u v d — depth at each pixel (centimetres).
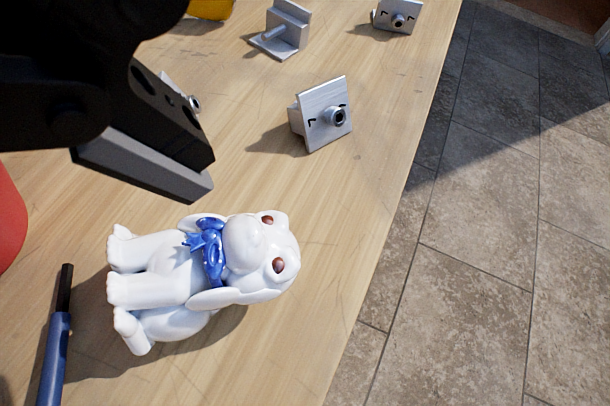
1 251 16.7
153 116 5.9
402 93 29.9
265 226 15.7
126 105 5.4
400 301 97.6
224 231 14.4
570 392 87.9
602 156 142.9
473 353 91.4
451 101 147.9
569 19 215.0
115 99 5.2
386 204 23.4
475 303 99.5
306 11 28.7
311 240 21.4
